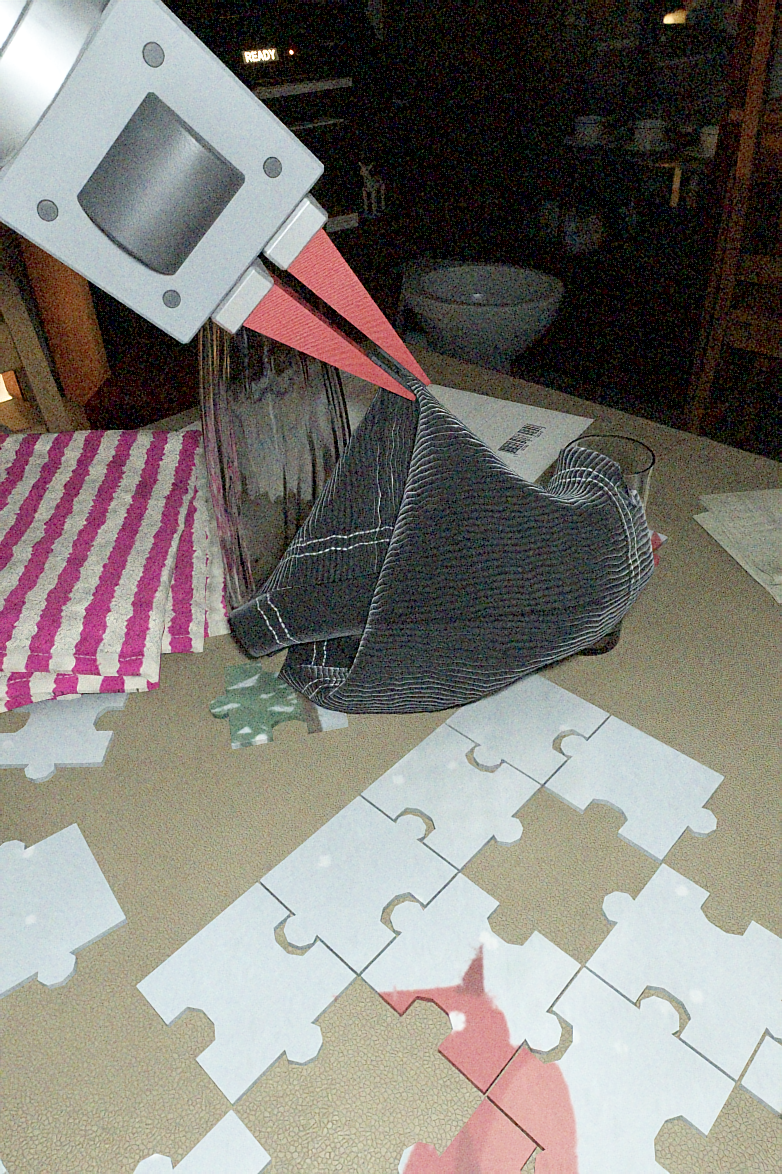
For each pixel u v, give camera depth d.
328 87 2.244
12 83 0.215
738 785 0.346
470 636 0.335
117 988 0.286
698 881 0.310
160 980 0.285
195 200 0.246
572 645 0.333
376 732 0.378
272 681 0.404
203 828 0.339
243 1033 0.269
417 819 0.335
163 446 0.558
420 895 0.307
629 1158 0.236
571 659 0.413
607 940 0.290
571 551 0.323
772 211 1.871
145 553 0.455
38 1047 0.271
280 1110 0.253
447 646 0.341
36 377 0.914
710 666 0.405
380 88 2.361
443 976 0.282
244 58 2.209
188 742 0.378
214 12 2.090
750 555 0.465
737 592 0.452
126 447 0.554
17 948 0.296
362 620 0.381
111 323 2.107
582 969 0.282
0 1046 0.272
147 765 0.368
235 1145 0.243
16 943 0.298
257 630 0.372
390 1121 0.249
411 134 2.295
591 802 0.340
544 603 0.326
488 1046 0.263
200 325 0.289
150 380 1.223
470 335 1.889
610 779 0.347
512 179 2.290
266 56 2.250
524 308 1.829
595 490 0.336
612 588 0.333
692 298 2.069
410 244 2.025
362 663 0.356
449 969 0.284
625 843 0.325
